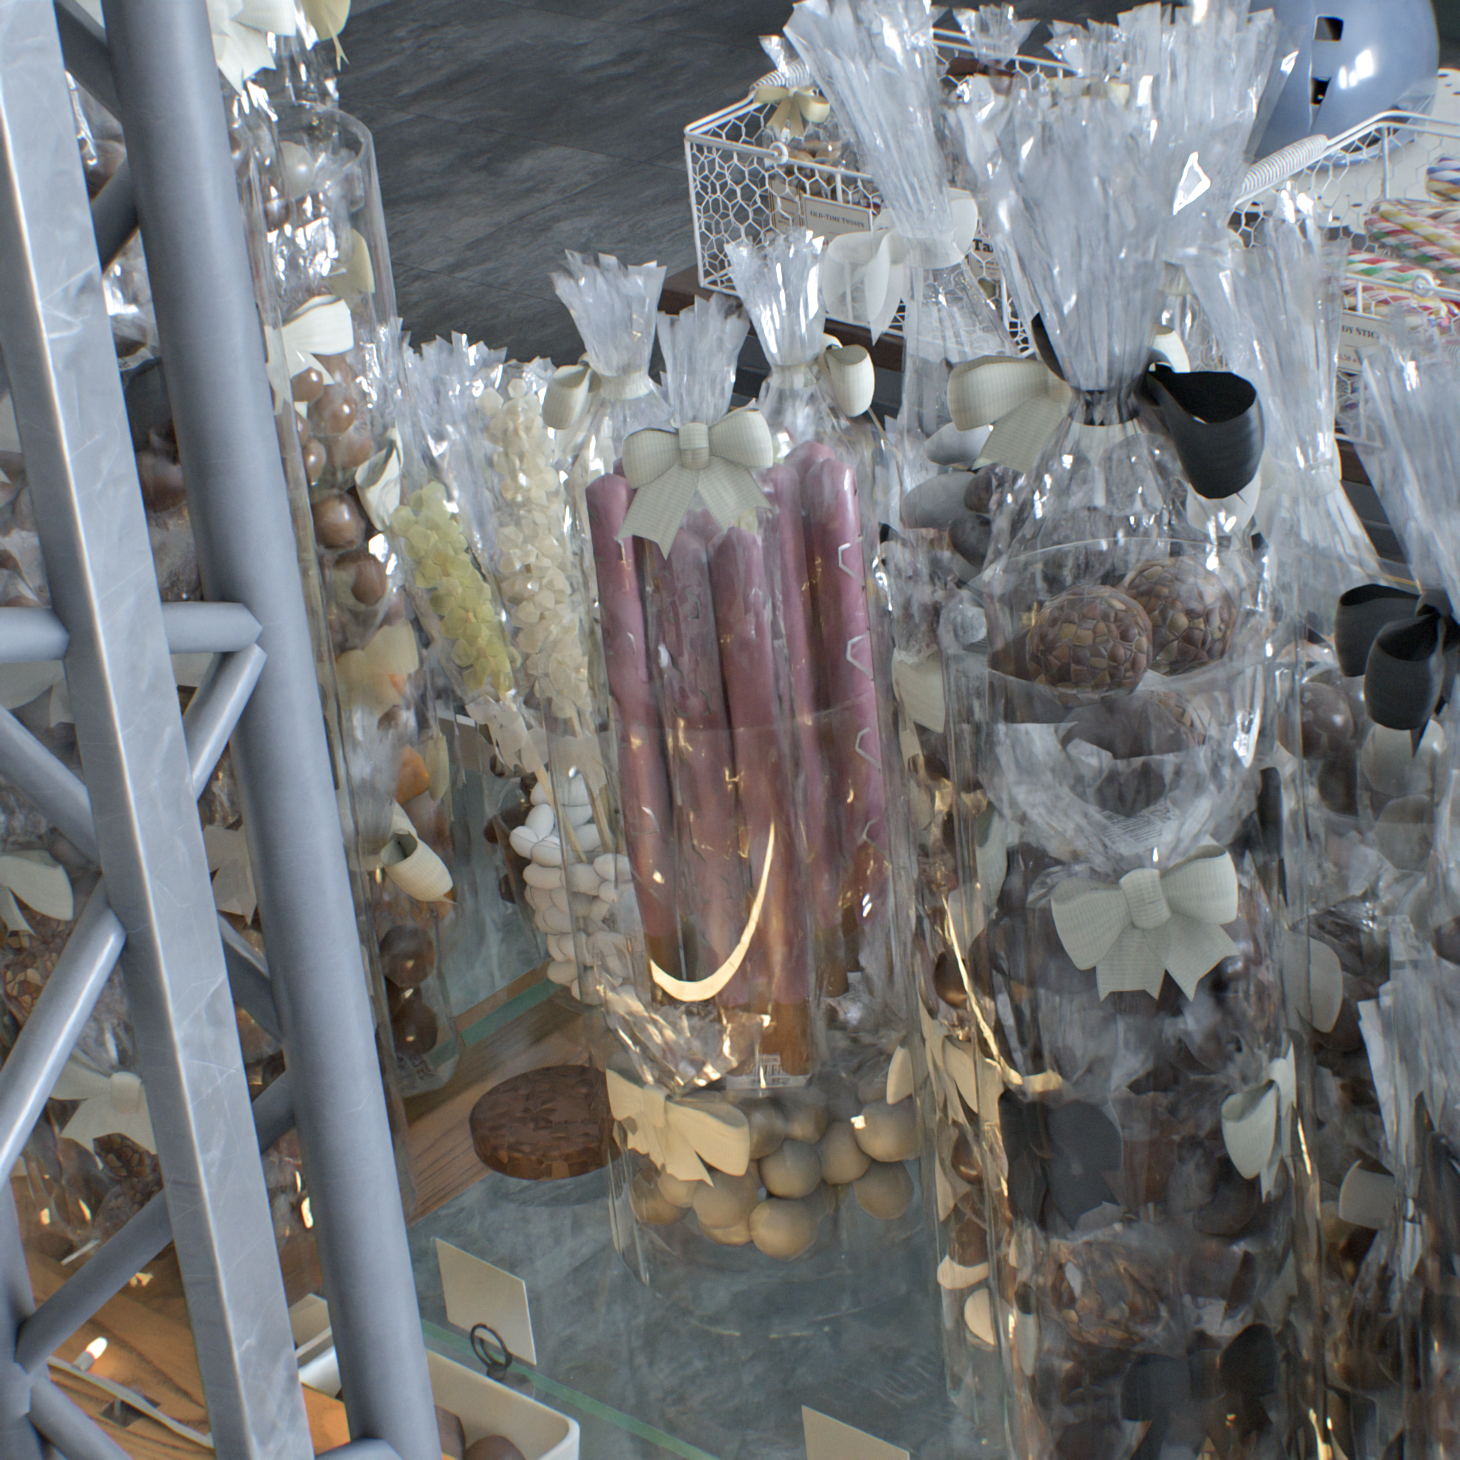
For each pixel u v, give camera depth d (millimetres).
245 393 402
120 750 386
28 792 437
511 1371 1725
